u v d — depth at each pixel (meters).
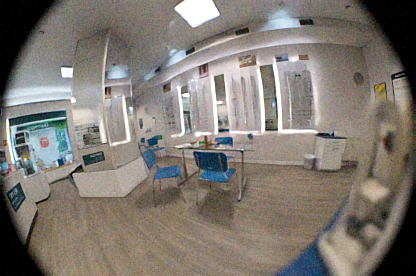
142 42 1.612
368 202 0.079
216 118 2.830
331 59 1.155
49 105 1.452
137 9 0.812
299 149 1.994
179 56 2.305
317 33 0.952
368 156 0.084
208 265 0.573
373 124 0.071
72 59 1.058
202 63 2.612
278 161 2.272
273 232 0.772
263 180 1.745
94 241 0.586
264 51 1.852
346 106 1.247
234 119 2.518
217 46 1.900
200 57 2.305
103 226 0.819
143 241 0.761
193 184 1.894
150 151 1.530
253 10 1.043
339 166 1.289
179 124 3.383
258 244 0.693
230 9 1.079
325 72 1.329
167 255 0.651
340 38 0.748
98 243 0.585
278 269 0.429
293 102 1.804
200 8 1.040
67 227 0.569
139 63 2.354
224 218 1.074
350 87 1.086
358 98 1.026
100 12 0.550
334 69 1.192
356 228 0.096
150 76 2.972
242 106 2.356
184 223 1.036
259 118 2.234
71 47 0.782
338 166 1.301
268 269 0.455
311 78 1.484
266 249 0.626
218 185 1.793
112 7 0.582
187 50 2.158
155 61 2.470
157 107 3.884
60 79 1.309
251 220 0.984
